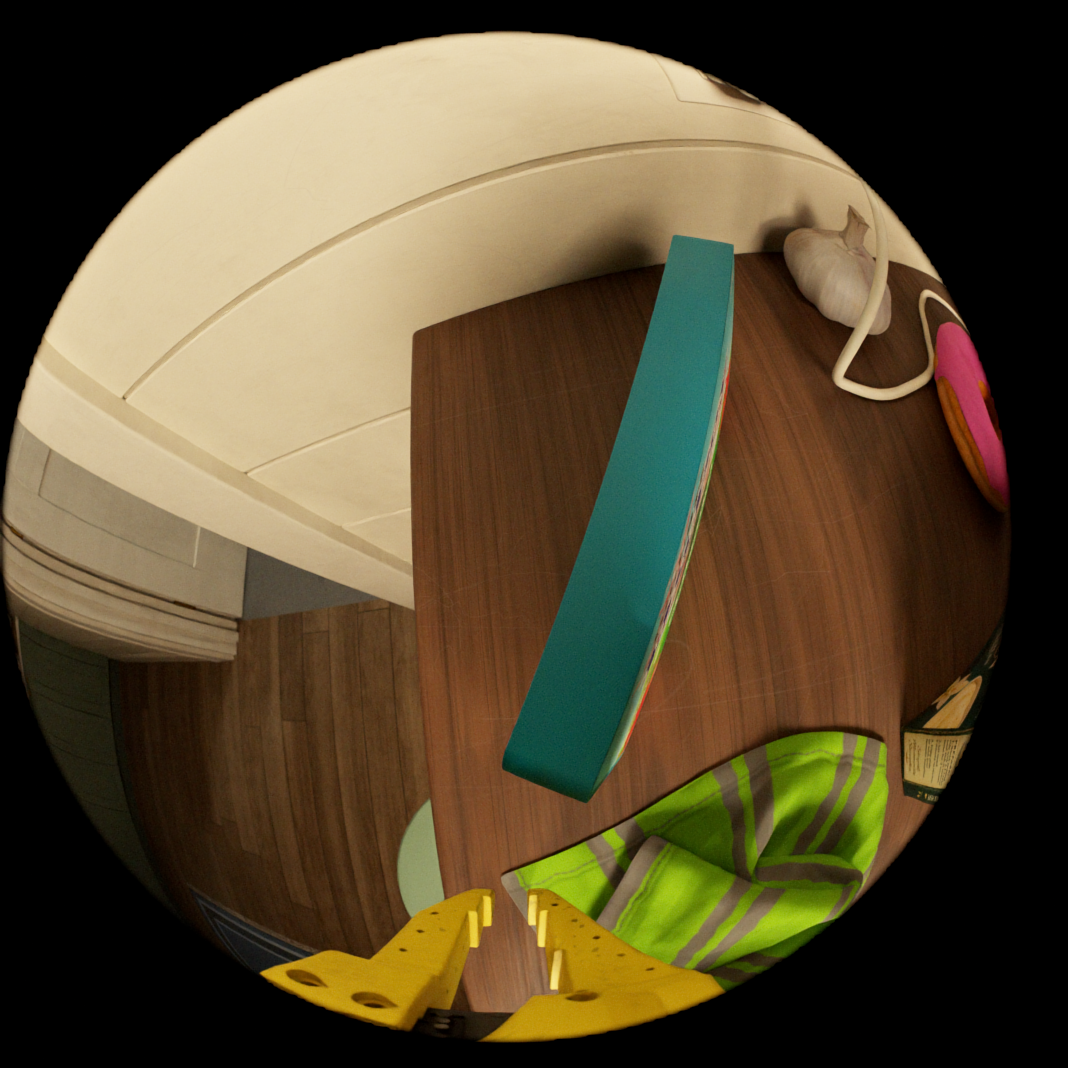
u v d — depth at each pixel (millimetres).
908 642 119
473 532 191
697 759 138
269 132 102
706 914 95
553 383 200
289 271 187
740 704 139
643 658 84
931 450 132
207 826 1258
